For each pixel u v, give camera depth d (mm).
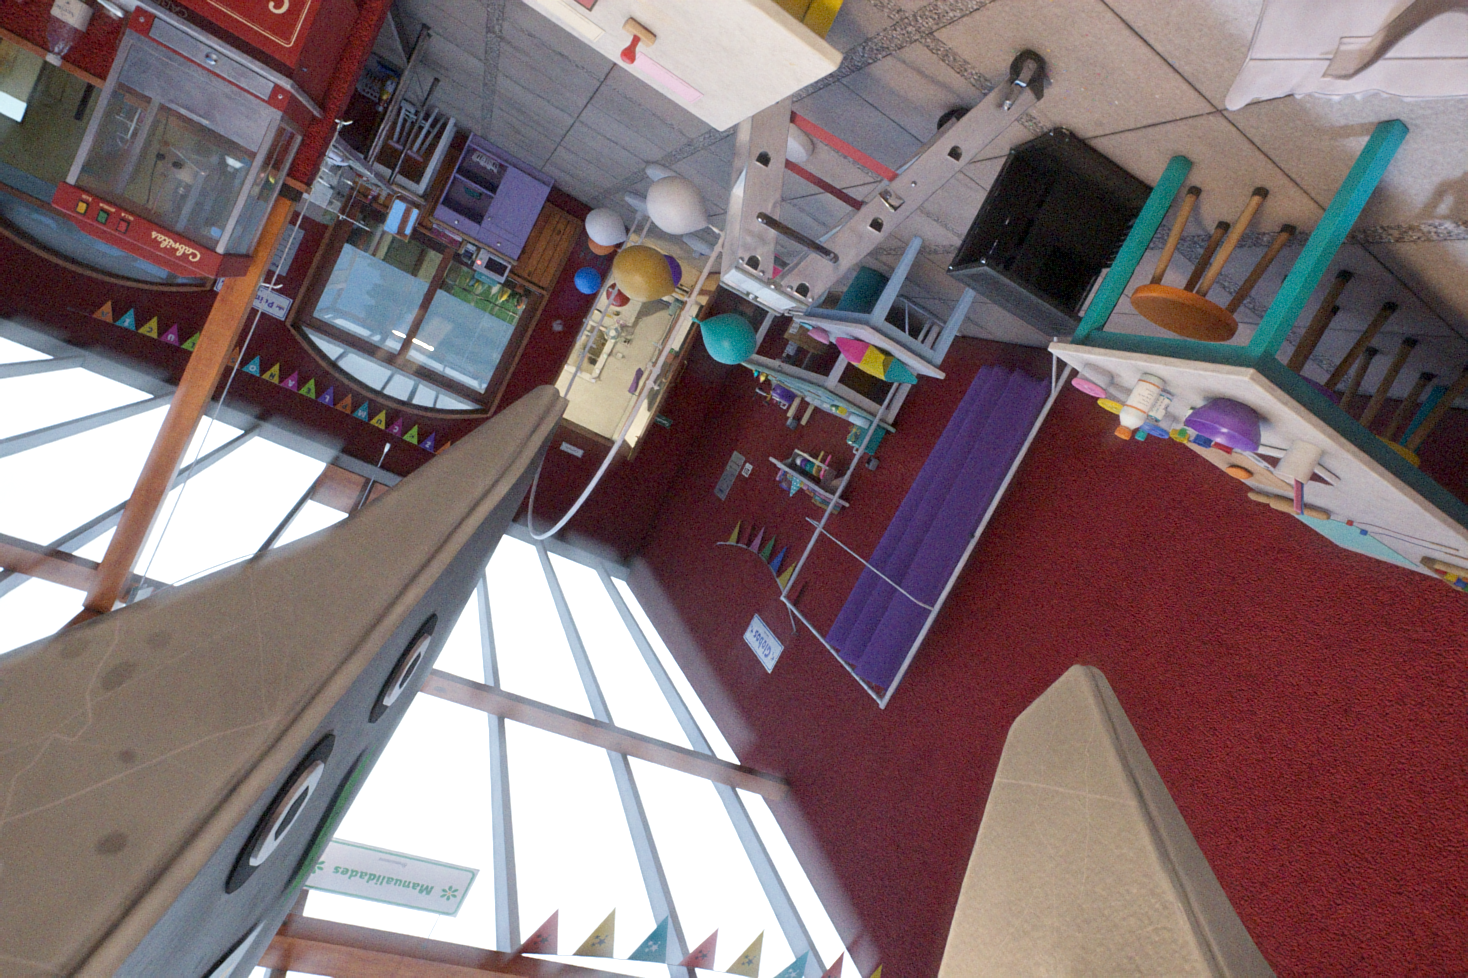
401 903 2393
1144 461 3588
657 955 2814
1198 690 2959
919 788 3971
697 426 8992
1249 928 2521
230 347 3222
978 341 5073
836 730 4730
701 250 6748
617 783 4363
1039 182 2385
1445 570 2144
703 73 1438
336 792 57
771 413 7471
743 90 1422
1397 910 2243
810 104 2855
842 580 5321
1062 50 1836
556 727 4325
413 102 5431
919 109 2473
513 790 3857
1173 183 2006
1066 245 2395
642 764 4755
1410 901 2227
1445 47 779
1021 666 3727
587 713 5094
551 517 8761
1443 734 2306
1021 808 82
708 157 4177
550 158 6517
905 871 3830
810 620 5461
